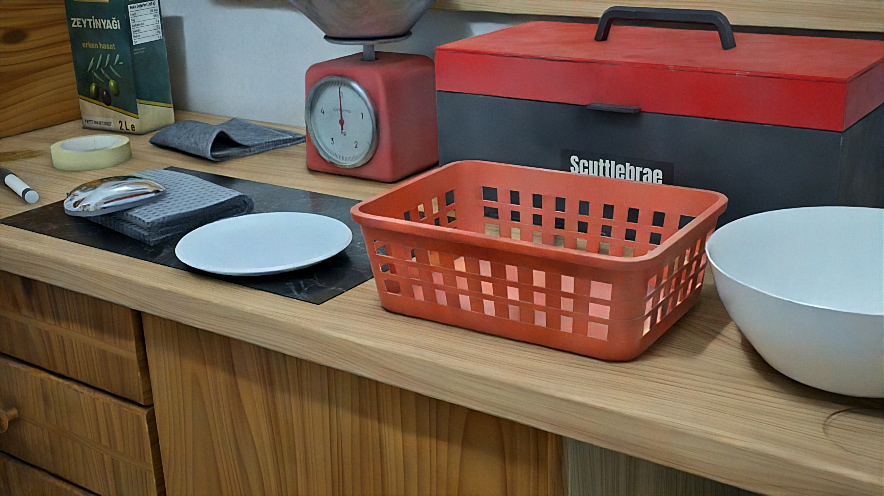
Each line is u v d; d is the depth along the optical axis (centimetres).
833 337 68.8
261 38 159.8
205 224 115.2
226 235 110.5
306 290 97.7
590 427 76.8
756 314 72.4
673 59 101.7
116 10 153.0
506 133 111.7
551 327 83.2
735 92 96.3
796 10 112.5
